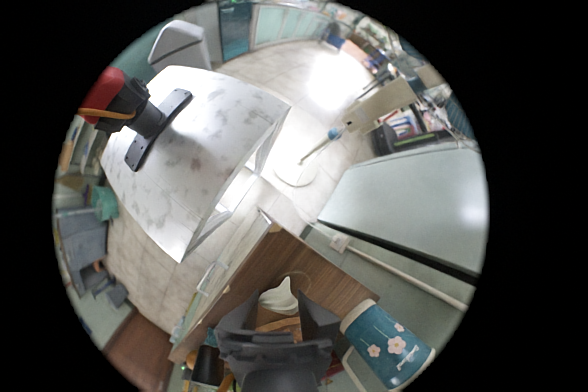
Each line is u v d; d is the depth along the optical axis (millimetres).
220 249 907
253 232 251
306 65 803
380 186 513
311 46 729
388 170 491
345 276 179
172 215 170
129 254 734
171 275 852
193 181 171
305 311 98
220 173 177
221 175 178
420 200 250
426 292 97
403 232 289
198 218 179
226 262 321
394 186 416
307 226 976
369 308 177
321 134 936
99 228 440
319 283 170
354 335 147
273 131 240
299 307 121
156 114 111
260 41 502
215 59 571
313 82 854
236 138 175
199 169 171
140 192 151
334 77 876
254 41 471
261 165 535
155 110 104
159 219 166
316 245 731
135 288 761
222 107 162
